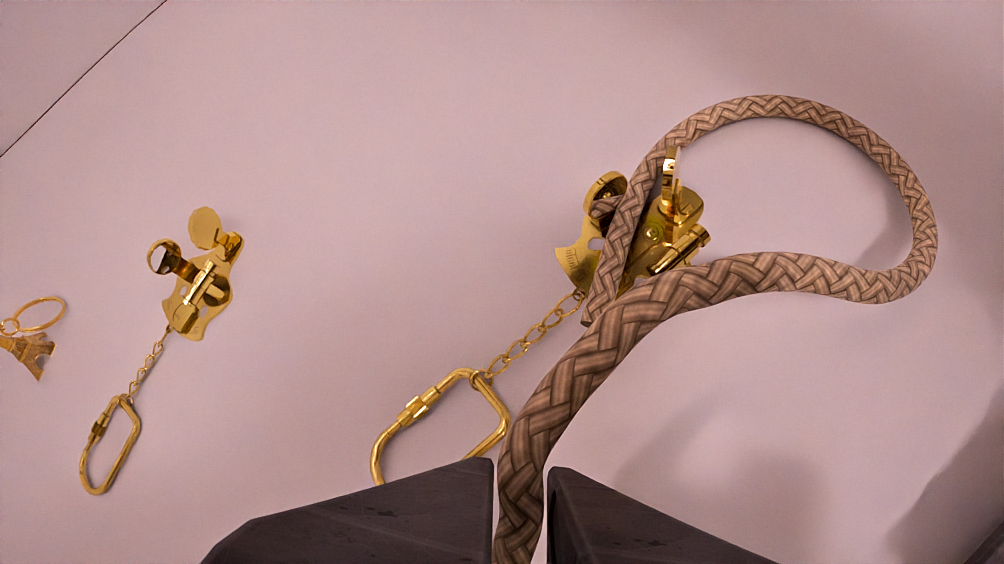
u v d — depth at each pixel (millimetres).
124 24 385
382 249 205
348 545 51
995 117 159
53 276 271
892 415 133
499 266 188
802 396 144
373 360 186
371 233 210
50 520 196
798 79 188
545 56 226
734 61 200
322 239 215
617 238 168
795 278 102
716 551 61
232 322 211
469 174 209
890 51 183
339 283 204
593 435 156
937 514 118
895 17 189
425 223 204
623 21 224
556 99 214
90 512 192
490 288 186
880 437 132
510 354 174
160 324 223
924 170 159
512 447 89
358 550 50
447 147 218
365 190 220
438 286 191
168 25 366
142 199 269
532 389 167
